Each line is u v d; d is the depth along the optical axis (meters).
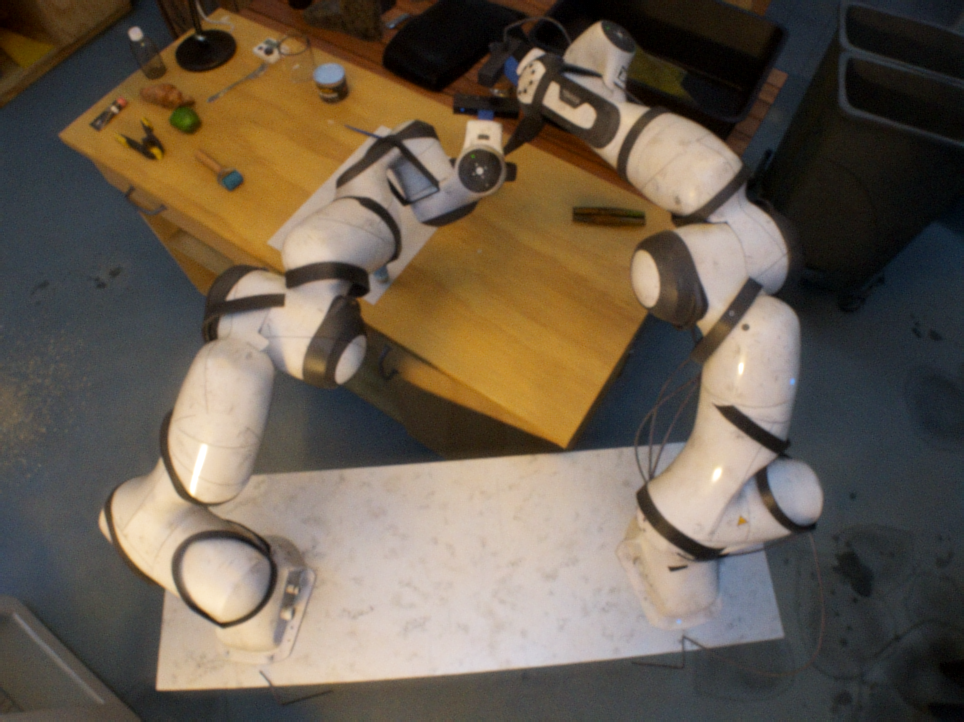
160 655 1.018
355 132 1.450
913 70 1.619
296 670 1.013
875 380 2.148
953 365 2.175
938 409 2.097
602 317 1.226
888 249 1.927
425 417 1.658
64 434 2.050
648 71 1.596
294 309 0.724
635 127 0.756
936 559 1.866
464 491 1.152
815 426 2.071
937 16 3.141
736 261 0.673
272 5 1.760
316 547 1.105
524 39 1.652
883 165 1.652
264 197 1.362
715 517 0.741
